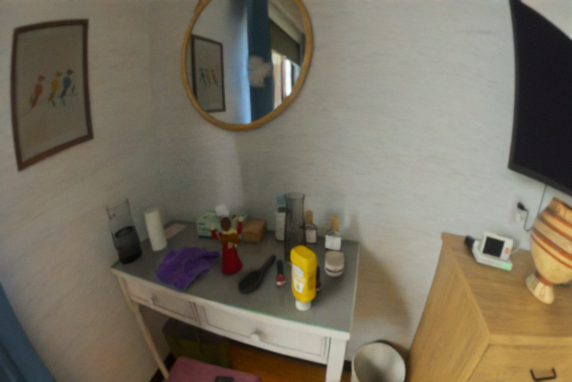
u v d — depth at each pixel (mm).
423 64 583
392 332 1094
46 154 478
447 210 772
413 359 981
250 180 983
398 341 1106
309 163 877
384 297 1024
